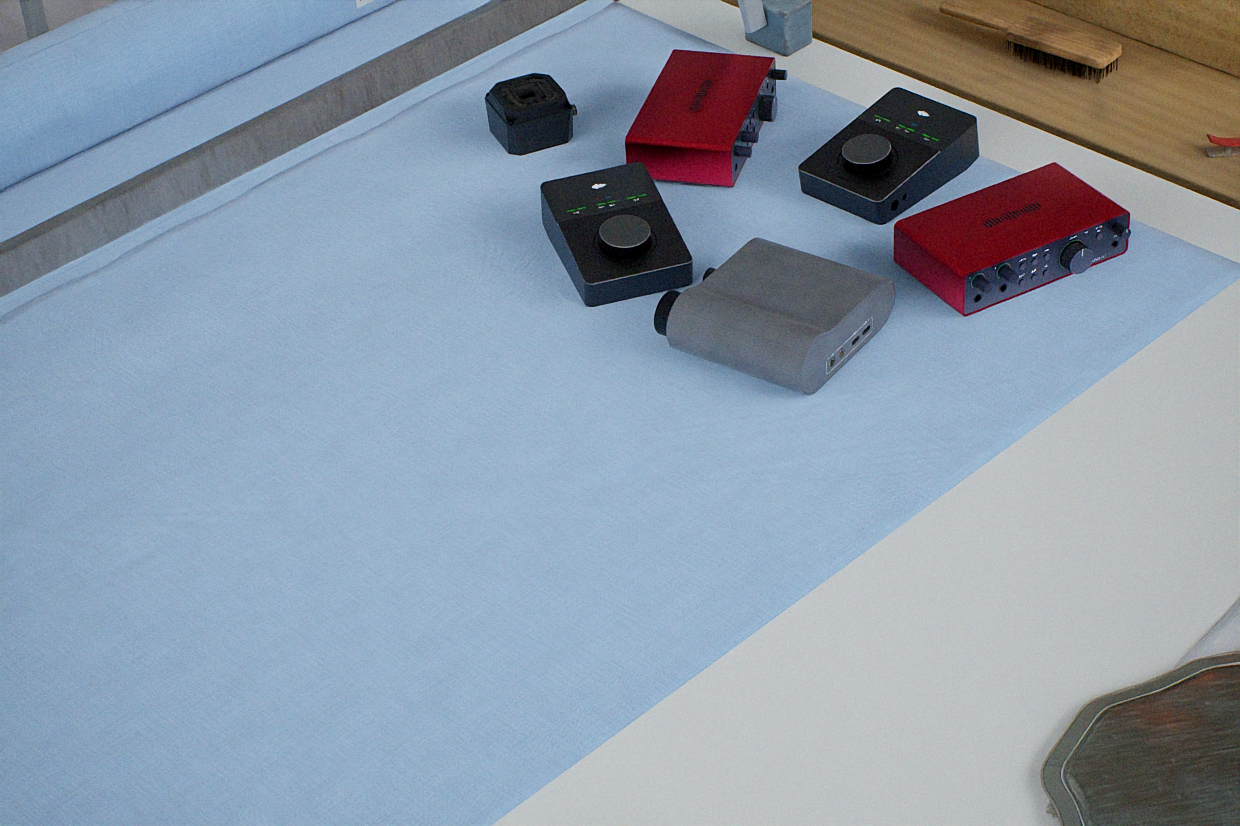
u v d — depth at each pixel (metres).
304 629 1.887
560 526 1.966
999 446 2.013
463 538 1.962
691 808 1.713
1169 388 2.062
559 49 2.593
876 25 3.077
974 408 2.056
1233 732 1.719
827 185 2.303
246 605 1.913
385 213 2.357
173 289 2.274
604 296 2.202
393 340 2.187
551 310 2.209
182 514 2.008
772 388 2.096
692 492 1.990
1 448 2.095
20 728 1.818
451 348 2.172
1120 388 2.067
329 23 2.652
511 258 2.281
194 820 1.733
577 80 2.539
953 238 2.175
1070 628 1.835
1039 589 1.872
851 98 2.477
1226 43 2.907
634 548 1.939
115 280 2.292
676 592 1.894
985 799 1.703
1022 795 1.704
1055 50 2.939
